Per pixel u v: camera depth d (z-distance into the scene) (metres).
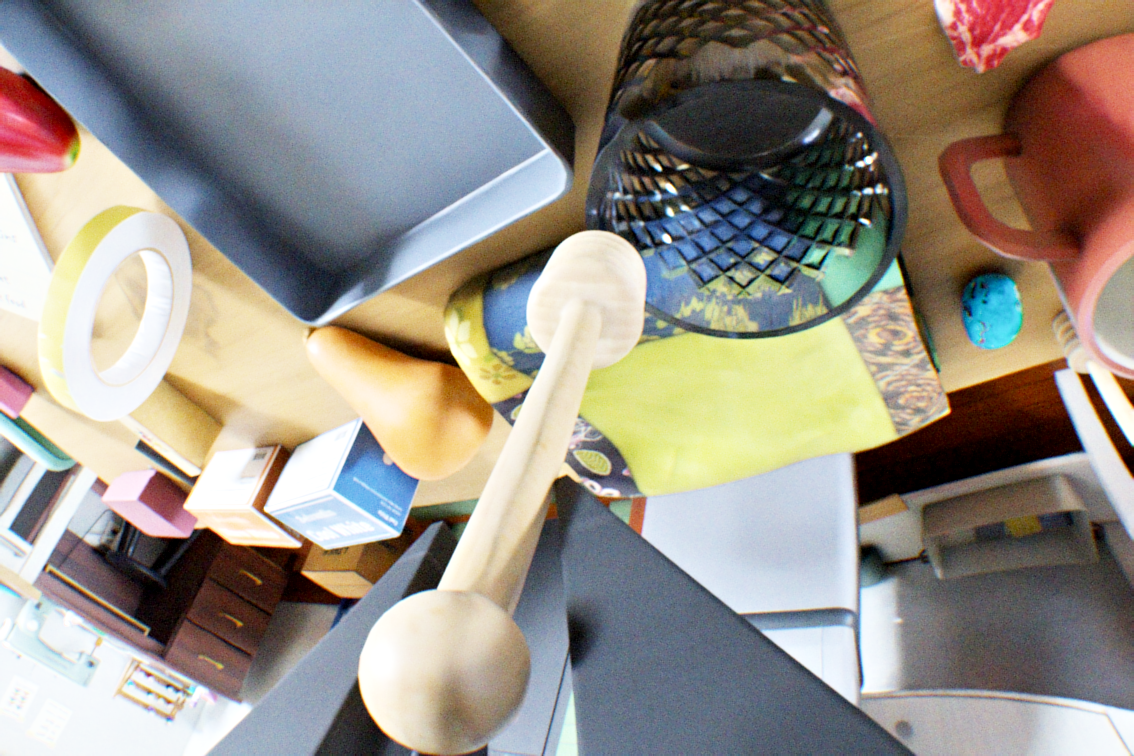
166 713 2.698
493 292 0.314
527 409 0.079
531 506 0.061
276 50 0.283
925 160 0.231
